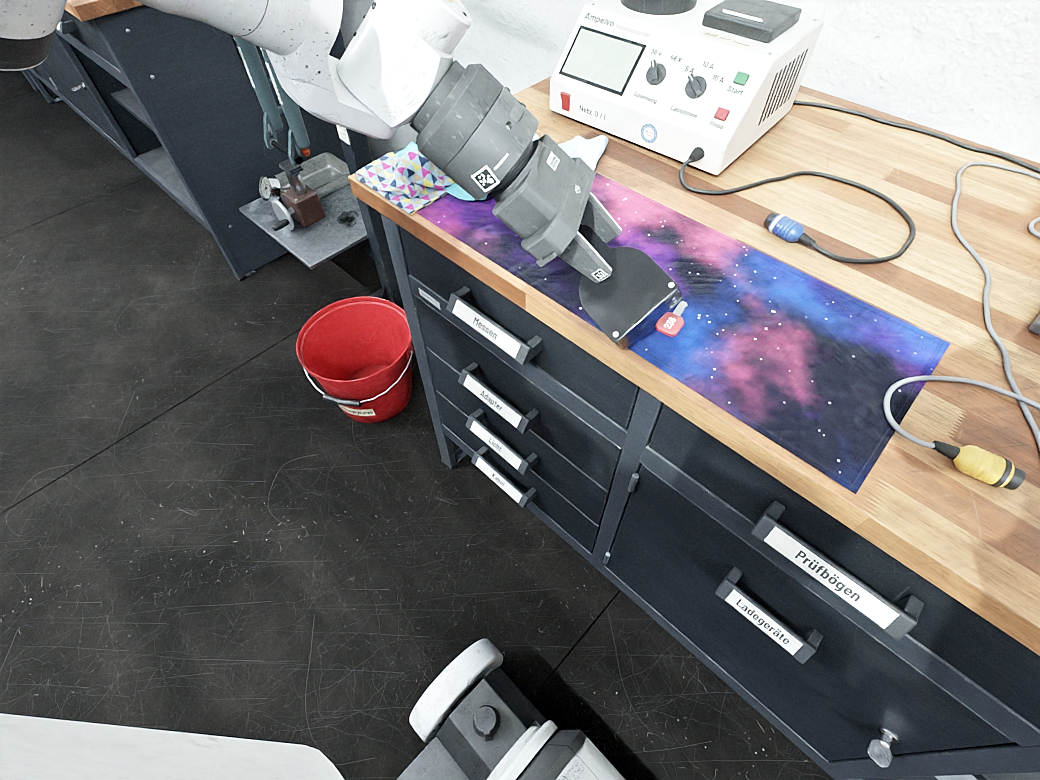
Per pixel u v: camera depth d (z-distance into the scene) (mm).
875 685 631
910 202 711
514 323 729
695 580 800
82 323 1760
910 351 553
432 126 431
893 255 638
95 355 1675
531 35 1344
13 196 2207
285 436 1486
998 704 506
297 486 1393
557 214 468
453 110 421
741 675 885
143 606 1215
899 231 675
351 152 1315
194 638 1173
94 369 1640
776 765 1025
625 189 735
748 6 732
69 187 2243
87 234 2047
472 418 989
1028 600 405
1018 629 407
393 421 1513
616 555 962
